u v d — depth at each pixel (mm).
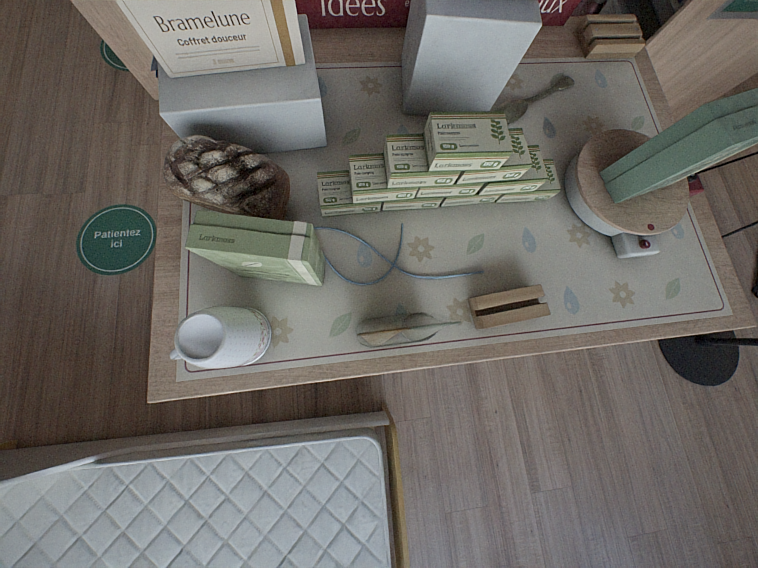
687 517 1101
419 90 446
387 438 980
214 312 293
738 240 1400
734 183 1476
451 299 428
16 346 1071
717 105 309
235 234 280
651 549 1067
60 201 1207
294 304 410
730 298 462
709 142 314
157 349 385
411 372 1150
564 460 1116
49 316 1103
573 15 1353
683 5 904
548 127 513
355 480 817
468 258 445
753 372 1252
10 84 1314
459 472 1080
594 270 456
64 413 1033
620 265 461
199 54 345
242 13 313
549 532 1056
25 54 1355
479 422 1126
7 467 750
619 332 436
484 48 381
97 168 1252
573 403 1168
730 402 1214
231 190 344
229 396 1084
